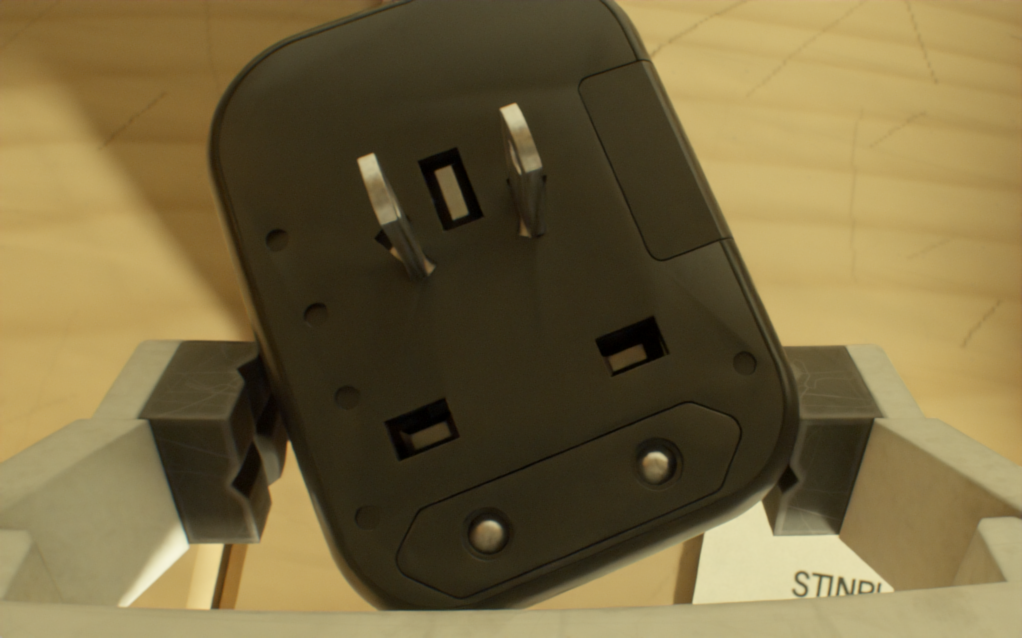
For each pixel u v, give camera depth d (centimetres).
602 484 8.2
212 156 8.4
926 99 15.5
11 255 13.2
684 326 8.6
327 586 12.8
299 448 8.0
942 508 8.5
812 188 14.9
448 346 8.3
